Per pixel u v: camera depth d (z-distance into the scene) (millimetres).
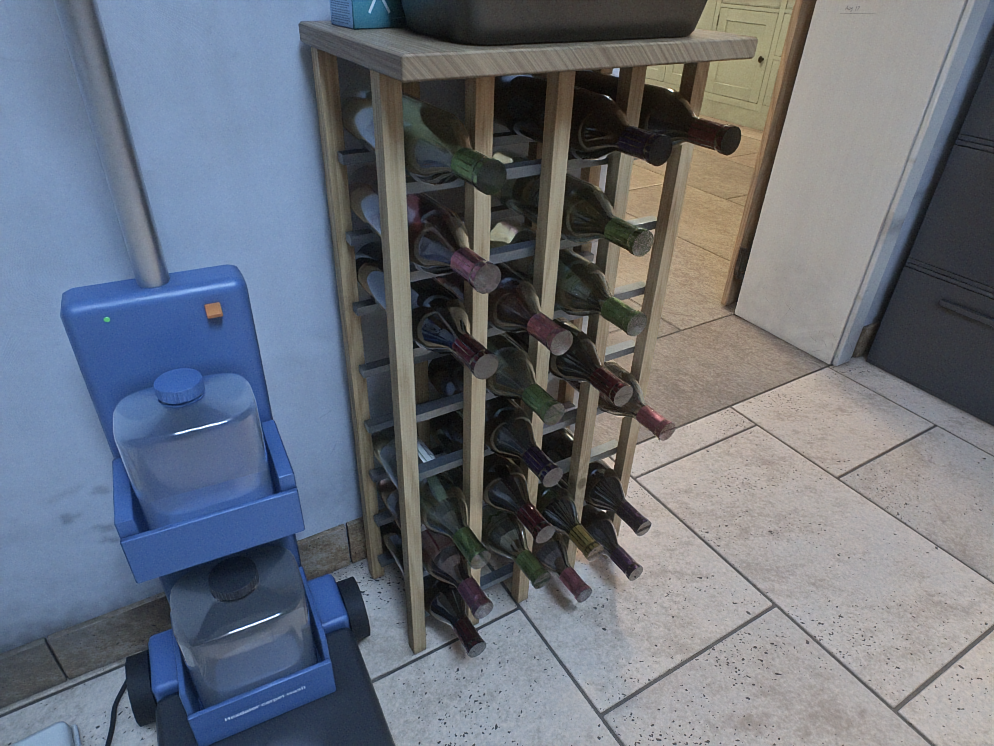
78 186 708
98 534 923
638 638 1093
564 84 684
